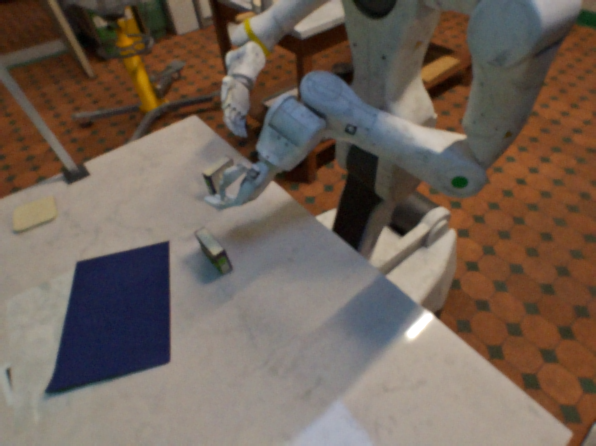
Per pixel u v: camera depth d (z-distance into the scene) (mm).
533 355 1336
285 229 828
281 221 845
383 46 604
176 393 599
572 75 2682
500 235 1715
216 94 2512
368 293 709
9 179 2144
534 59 438
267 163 642
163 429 564
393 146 632
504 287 1529
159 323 684
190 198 910
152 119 2397
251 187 650
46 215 876
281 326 670
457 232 1737
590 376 1281
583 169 1997
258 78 2862
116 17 2024
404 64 635
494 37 439
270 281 736
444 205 1859
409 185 869
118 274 763
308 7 950
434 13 568
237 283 737
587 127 2251
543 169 2011
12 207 915
